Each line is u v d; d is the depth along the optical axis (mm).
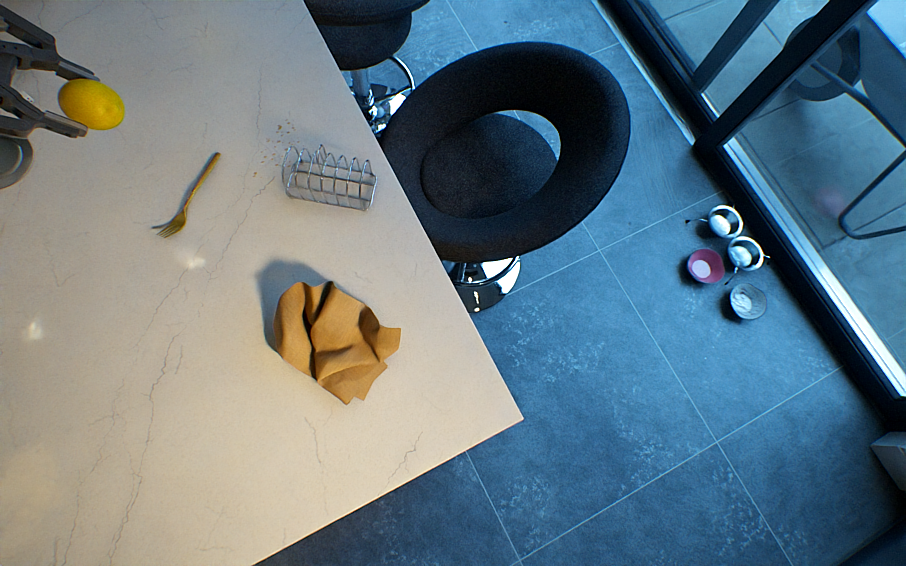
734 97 2098
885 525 1651
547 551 1558
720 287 1849
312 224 830
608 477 1633
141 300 776
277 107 887
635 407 1703
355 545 1525
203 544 688
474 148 1215
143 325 765
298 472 722
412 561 1523
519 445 1641
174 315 773
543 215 1023
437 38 2073
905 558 1408
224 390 747
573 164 1041
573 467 1634
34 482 695
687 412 1711
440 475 1598
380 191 856
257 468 720
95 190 820
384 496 1569
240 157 855
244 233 818
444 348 788
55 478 698
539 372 1714
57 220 802
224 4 940
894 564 1407
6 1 908
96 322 761
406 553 1528
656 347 1768
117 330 760
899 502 1675
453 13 2114
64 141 840
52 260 783
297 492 715
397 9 1096
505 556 1545
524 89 1127
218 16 932
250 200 835
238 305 784
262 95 892
